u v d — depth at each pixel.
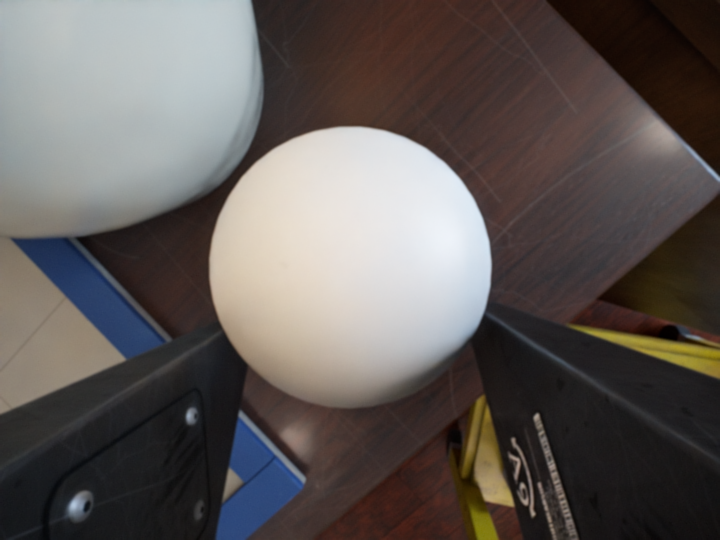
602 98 0.151
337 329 0.058
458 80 0.156
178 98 0.092
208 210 0.172
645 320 0.910
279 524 0.182
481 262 0.068
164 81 0.087
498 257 0.160
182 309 0.178
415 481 1.007
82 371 0.181
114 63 0.075
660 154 0.150
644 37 0.261
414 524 1.018
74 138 0.078
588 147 0.153
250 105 0.134
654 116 0.149
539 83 0.152
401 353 0.061
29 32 0.061
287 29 0.161
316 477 0.178
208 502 0.071
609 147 0.152
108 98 0.078
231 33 0.102
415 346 0.062
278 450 0.178
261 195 0.063
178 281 0.177
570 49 0.150
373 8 0.157
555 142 0.154
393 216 0.058
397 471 1.011
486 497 0.778
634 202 0.153
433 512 1.010
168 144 0.098
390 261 0.057
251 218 0.063
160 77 0.085
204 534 0.069
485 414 0.751
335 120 0.162
